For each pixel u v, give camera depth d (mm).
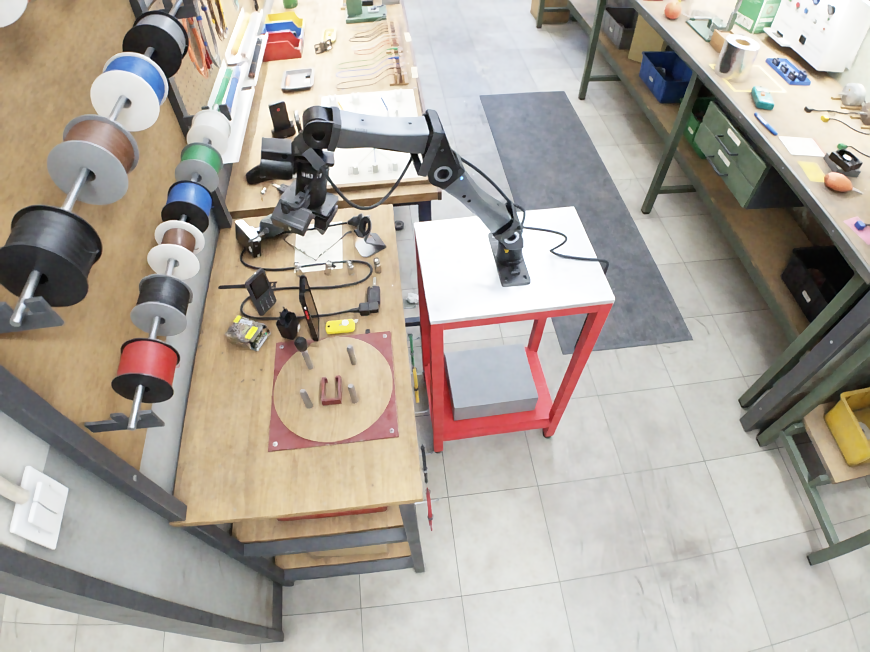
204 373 1107
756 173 1693
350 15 2150
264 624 1375
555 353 2122
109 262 784
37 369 589
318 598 1583
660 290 2312
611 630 1514
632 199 2692
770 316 2224
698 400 1983
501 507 1752
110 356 764
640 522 1711
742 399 1945
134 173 886
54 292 505
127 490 764
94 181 594
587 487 1788
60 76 663
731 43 1749
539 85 3396
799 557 1613
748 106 1729
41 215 478
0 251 448
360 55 1959
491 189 2747
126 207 851
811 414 1662
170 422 989
